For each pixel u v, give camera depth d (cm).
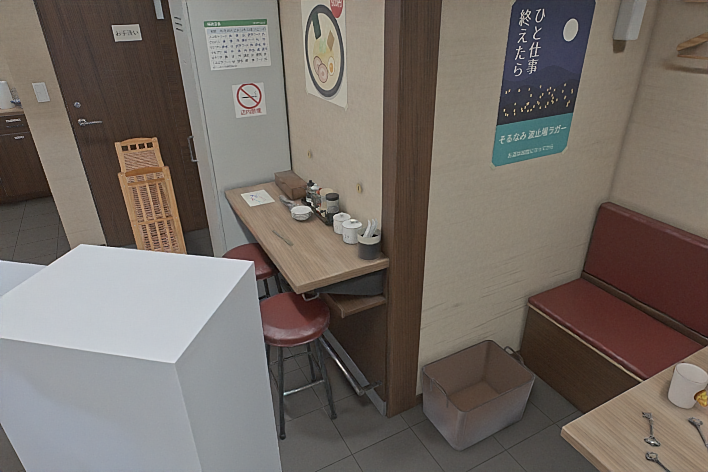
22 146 436.6
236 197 236.8
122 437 123.3
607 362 201.0
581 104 193.7
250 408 152.7
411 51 145.3
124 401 115.8
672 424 127.2
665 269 205.6
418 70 149.3
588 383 213.0
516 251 214.2
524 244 214.8
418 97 153.5
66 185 335.8
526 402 212.0
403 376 211.2
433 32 146.2
